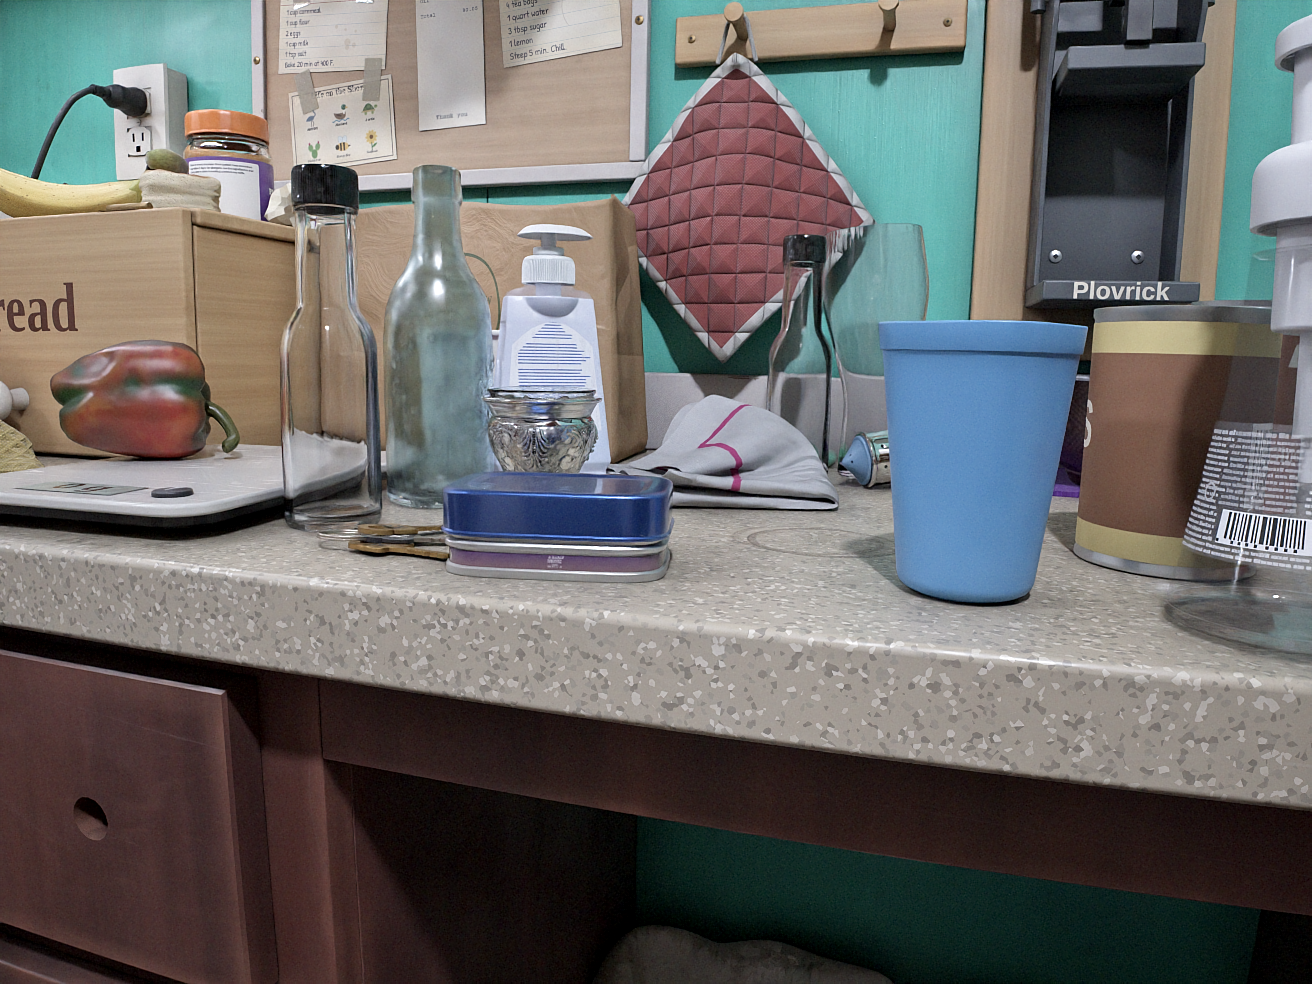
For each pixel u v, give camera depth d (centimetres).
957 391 29.1
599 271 64.5
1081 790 28.4
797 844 81.8
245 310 65.5
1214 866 27.5
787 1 71.7
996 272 68.3
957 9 66.8
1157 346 34.2
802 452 58.0
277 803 38.1
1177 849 27.8
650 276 74.7
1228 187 64.6
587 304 52.8
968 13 68.0
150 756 37.3
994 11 65.7
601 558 32.9
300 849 38.1
